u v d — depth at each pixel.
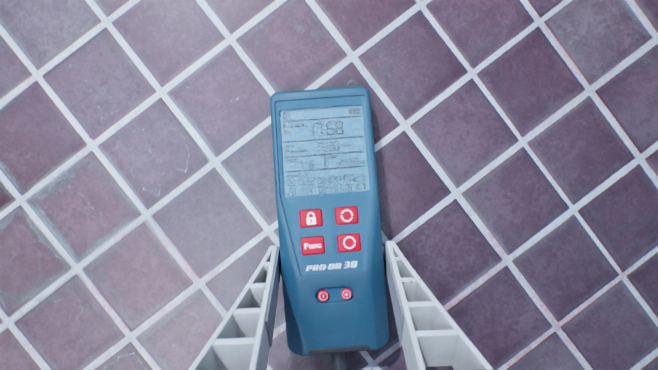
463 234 0.209
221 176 0.206
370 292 0.180
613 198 0.210
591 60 0.208
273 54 0.205
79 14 0.203
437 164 0.208
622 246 0.211
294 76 0.206
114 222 0.206
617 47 0.208
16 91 0.203
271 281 0.170
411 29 0.206
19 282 0.206
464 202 0.209
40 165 0.204
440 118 0.208
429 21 0.206
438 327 0.156
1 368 0.206
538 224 0.210
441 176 0.208
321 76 0.206
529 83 0.208
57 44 0.203
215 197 0.206
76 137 0.204
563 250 0.210
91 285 0.206
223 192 0.206
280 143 0.187
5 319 0.206
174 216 0.206
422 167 0.208
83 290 0.206
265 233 0.207
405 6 0.206
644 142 0.210
